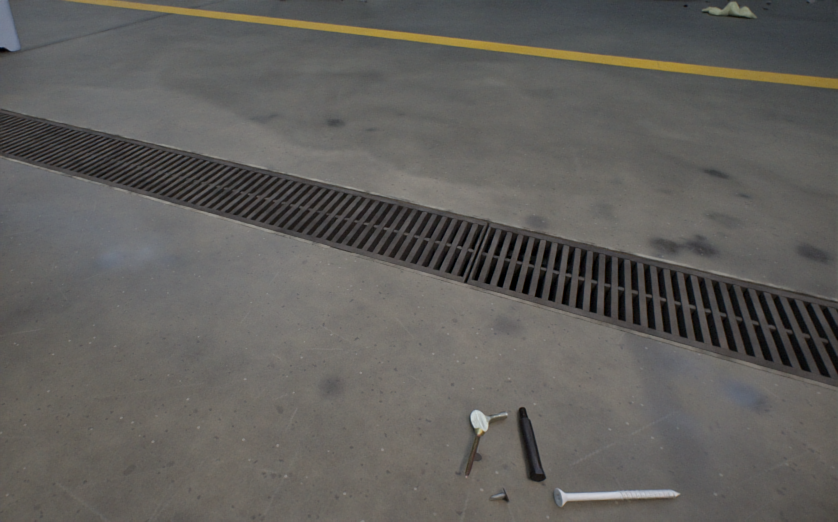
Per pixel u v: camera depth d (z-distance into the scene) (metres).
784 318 0.556
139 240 0.650
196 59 1.365
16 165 0.823
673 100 1.141
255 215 0.710
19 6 1.955
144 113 1.025
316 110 1.051
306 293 0.568
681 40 1.637
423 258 0.628
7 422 0.425
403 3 2.139
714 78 1.288
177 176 0.801
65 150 0.884
